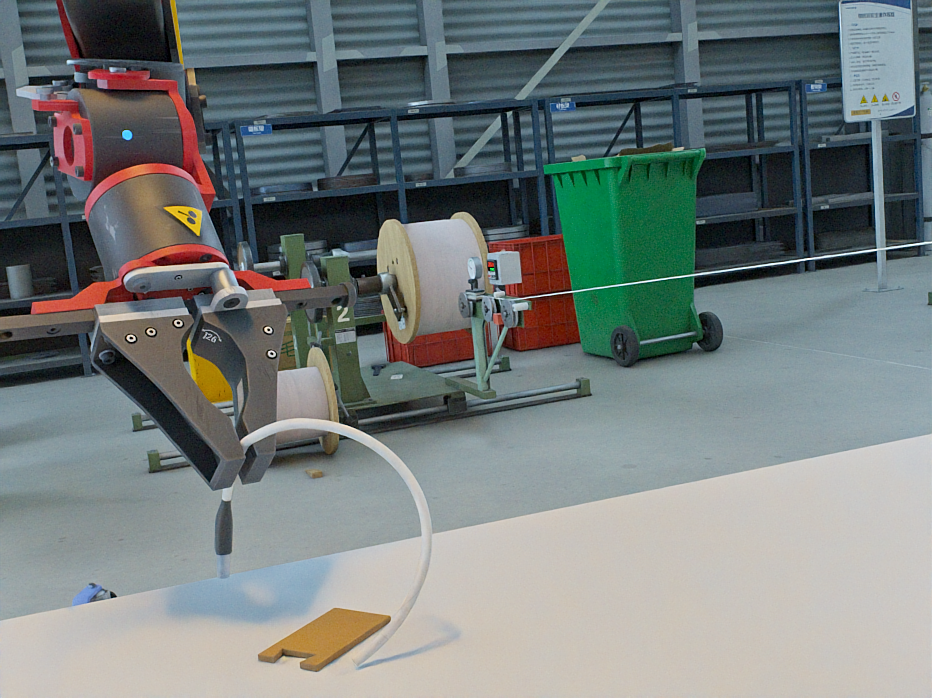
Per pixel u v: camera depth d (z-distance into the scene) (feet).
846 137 28.459
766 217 29.734
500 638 1.423
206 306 1.654
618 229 17.004
